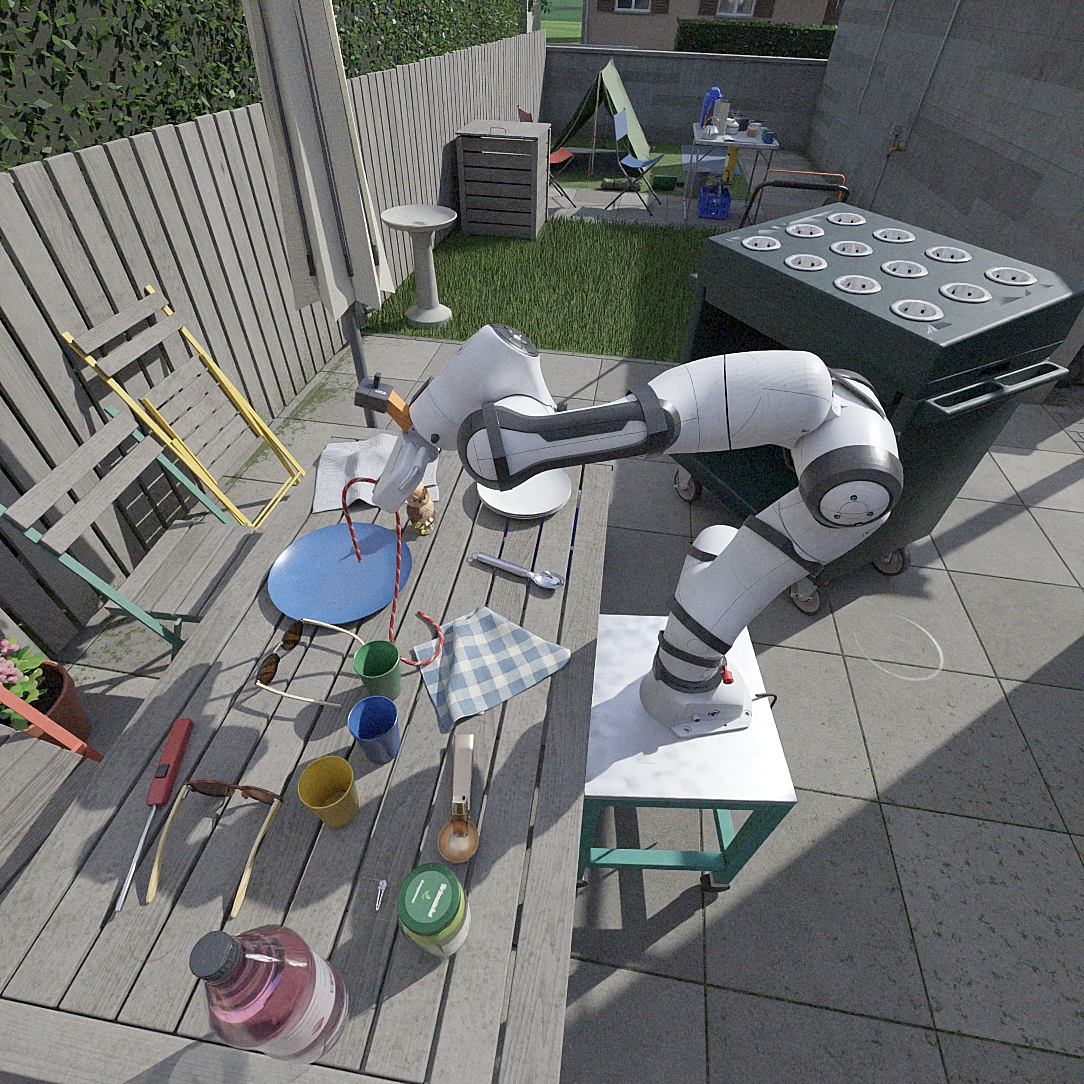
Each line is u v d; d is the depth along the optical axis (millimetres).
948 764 1686
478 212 4979
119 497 1976
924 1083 1182
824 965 1326
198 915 738
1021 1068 1200
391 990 688
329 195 1435
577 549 1241
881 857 1497
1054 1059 1212
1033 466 2793
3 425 1562
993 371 1551
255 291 2546
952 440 1662
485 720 947
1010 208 3451
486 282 4269
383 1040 655
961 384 1479
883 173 5398
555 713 959
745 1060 1203
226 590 1133
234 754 894
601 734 1112
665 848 1502
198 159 2116
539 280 4266
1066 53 3123
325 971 593
